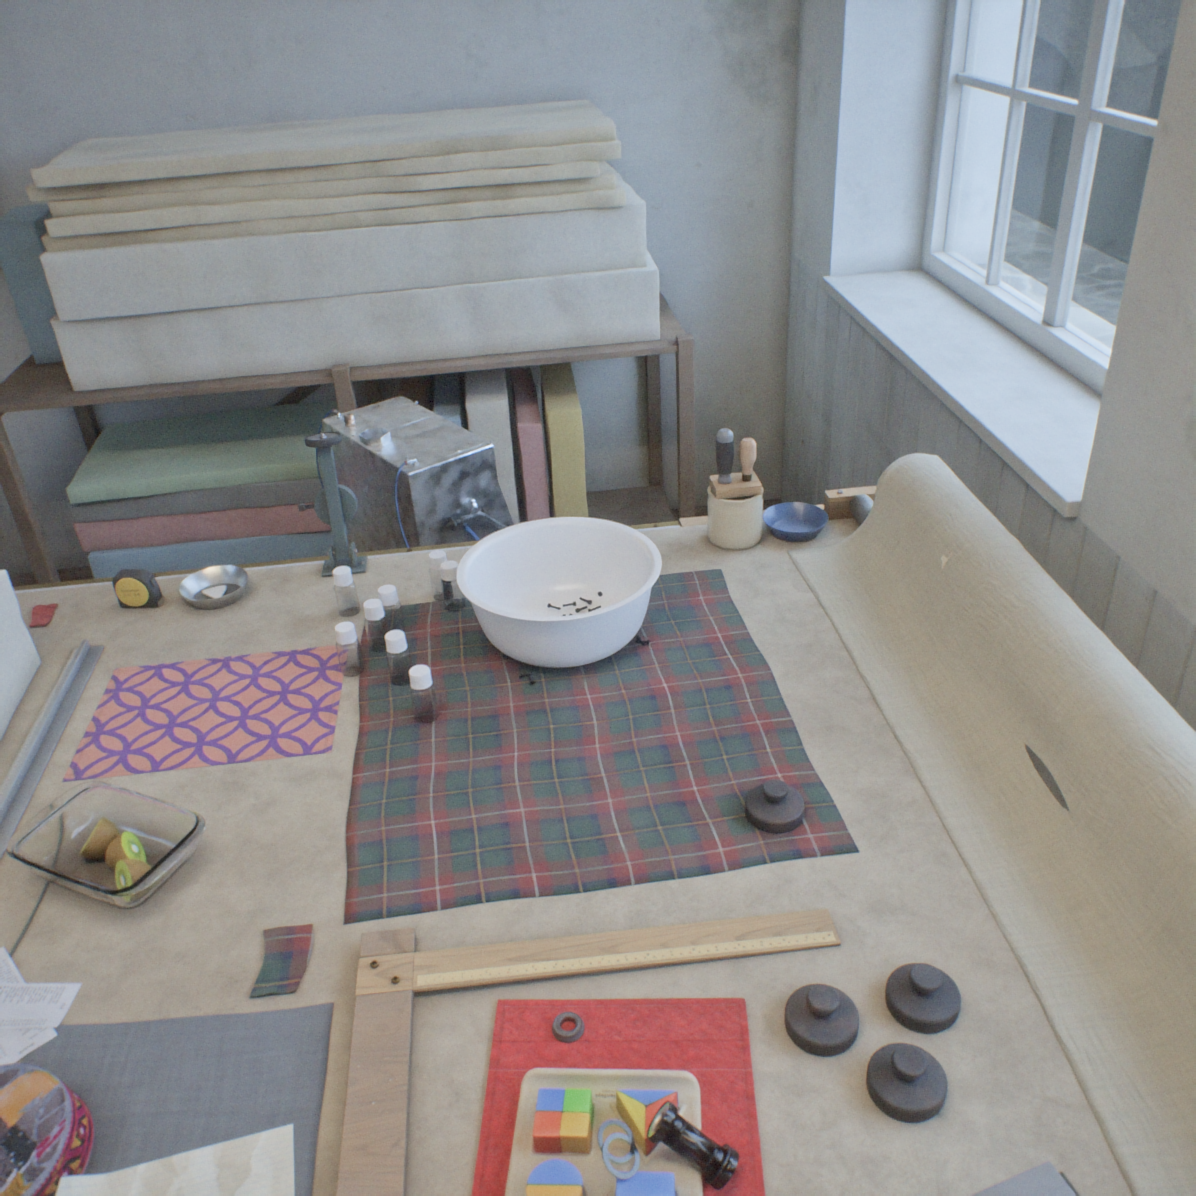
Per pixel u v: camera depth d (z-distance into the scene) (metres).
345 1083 1.080
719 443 1.885
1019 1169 0.970
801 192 3.376
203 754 1.538
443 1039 1.118
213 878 1.331
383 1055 1.084
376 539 2.744
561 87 3.246
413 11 3.101
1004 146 2.640
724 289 3.618
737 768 1.450
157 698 1.661
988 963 1.162
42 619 1.875
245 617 1.852
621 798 1.412
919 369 2.503
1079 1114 1.011
